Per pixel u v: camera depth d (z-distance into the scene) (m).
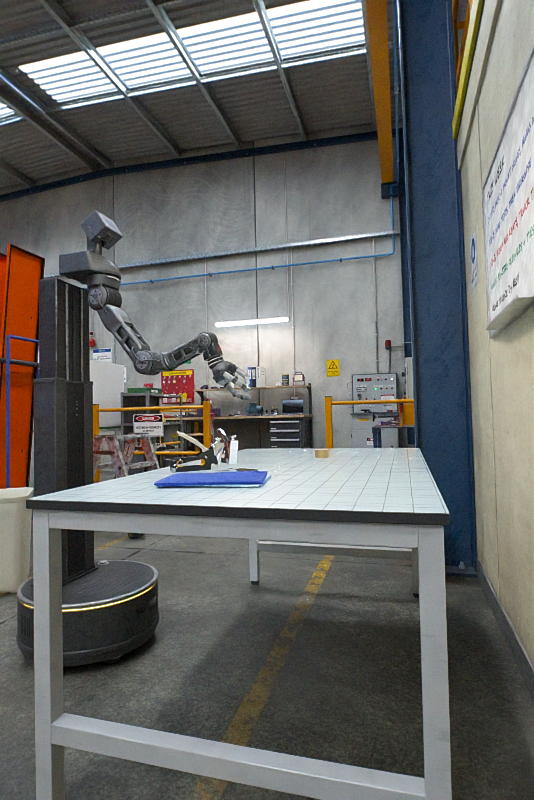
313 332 7.524
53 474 1.824
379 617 2.056
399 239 7.203
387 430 6.652
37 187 9.092
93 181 8.775
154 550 3.189
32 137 7.803
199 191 8.163
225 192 8.027
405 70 2.830
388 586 2.424
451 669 1.621
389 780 0.849
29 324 3.822
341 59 6.015
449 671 1.609
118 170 8.622
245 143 7.957
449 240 2.728
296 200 7.675
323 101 6.882
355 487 1.123
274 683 1.564
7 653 1.800
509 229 1.535
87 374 2.031
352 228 7.407
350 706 1.429
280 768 0.886
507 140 1.511
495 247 1.763
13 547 2.436
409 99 2.818
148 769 1.186
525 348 1.440
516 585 1.659
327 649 1.785
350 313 7.371
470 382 2.603
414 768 1.169
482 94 1.946
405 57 2.832
